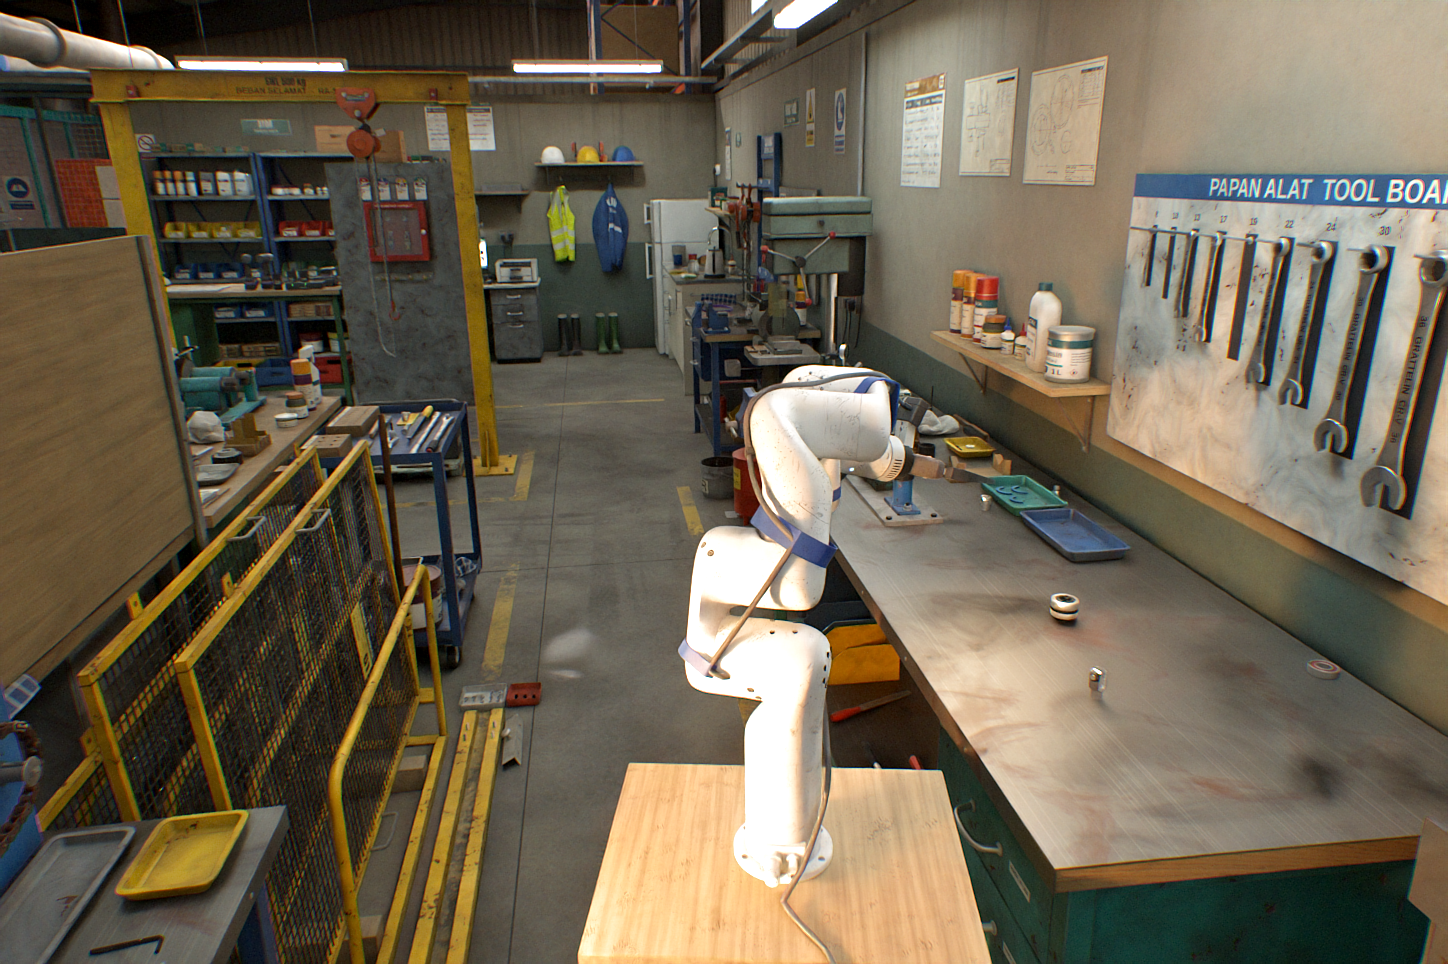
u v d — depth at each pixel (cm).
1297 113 178.0
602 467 602.0
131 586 229.3
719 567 114.8
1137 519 236.6
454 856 263.8
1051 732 154.3
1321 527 174.7
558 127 925.2
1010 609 196.6
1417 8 152.8
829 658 114.6
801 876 119.1
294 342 952.1
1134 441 232.7
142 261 238.8
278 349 912.3
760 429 116.8
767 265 423.4
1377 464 157.8
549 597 420.6
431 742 314.6
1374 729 154.7
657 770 141.7
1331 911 143.4
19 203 907.8
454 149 545.0
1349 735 153.1
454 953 226.6
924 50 364.8
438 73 533.2
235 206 909.2
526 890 251.0
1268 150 185.7
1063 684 168.3
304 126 896.8
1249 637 184.1
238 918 138.3
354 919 201.6
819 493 114.2
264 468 313.9
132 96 517.9
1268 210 183.8
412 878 254.1
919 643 183.2
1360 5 163.4
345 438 340.9
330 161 908.2
